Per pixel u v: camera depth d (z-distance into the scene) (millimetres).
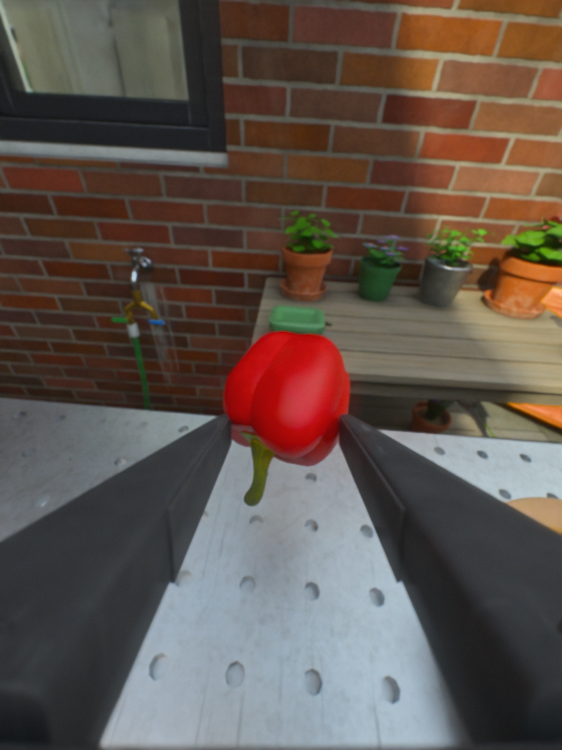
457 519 71
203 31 635
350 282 931
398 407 1112
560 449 358
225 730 172
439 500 79
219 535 259
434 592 62
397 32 605
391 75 644
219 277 937
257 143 727
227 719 175
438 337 670
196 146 759
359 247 867
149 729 171
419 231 834
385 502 89
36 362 1175
